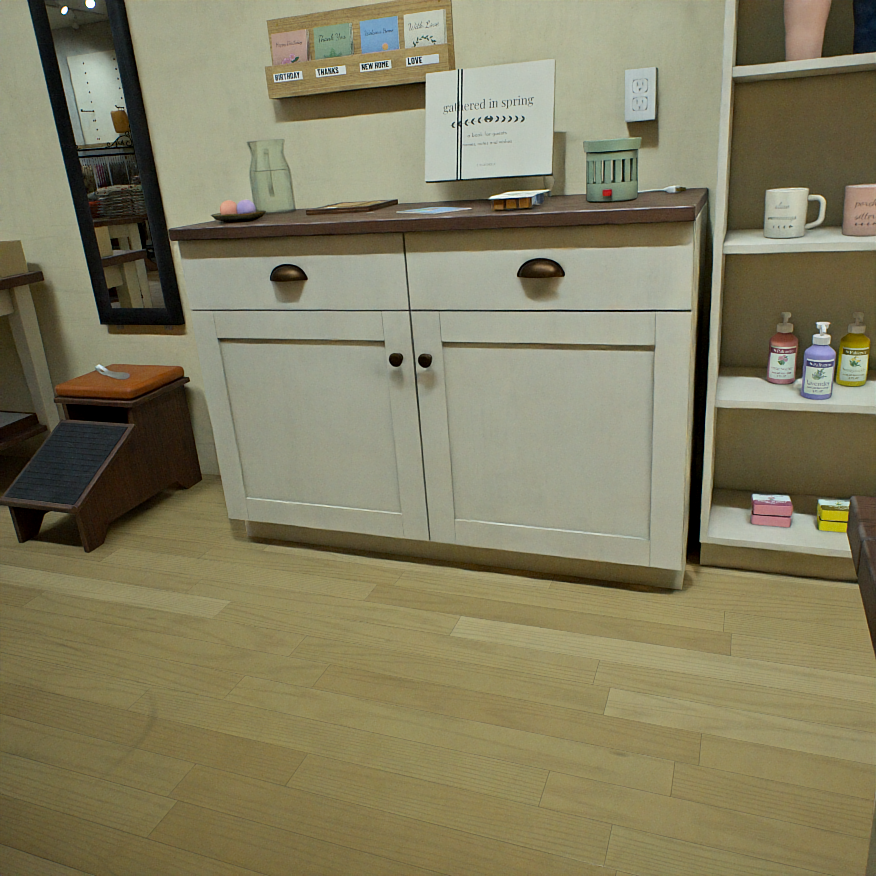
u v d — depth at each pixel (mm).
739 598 1815
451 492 1920
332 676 1653
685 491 1727
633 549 1799
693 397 1815
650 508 1757
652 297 1586
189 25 2221
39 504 2237
